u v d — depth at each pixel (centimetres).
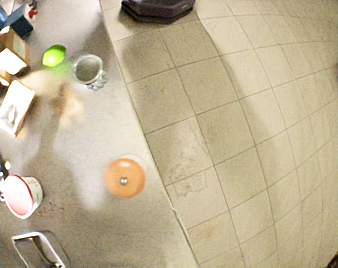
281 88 139.7
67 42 43.8
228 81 133.6
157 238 43.9
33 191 34.5
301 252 136.8
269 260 131.2
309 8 160.2
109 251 42.2
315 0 168.1
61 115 42.8
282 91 139.6
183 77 129.8
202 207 126.5
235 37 137.2
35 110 41.9
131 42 126.9
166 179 124.7
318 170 141.8
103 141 43.8
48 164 41.7
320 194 141.6
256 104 135.5
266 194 132.9
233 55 135.7
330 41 160.6
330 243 144.6
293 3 154.6
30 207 31.6
